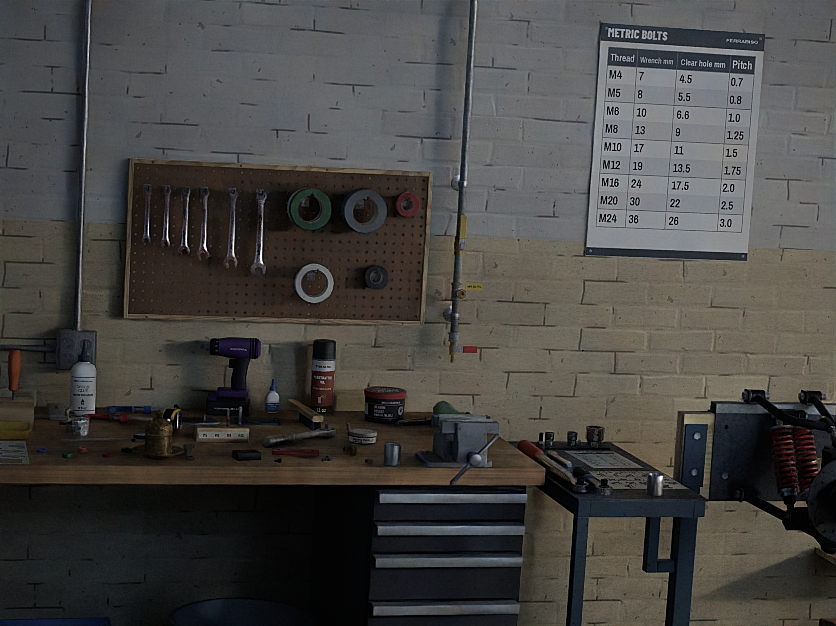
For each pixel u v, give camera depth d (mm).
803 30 5326
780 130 5350
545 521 5336
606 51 5186
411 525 4452
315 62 4995
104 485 5010
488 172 5154
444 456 4459
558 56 5158
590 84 5192
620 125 5225
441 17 5062
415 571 4501
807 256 5425
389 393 4962
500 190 5170
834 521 4521
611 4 5175
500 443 4792
